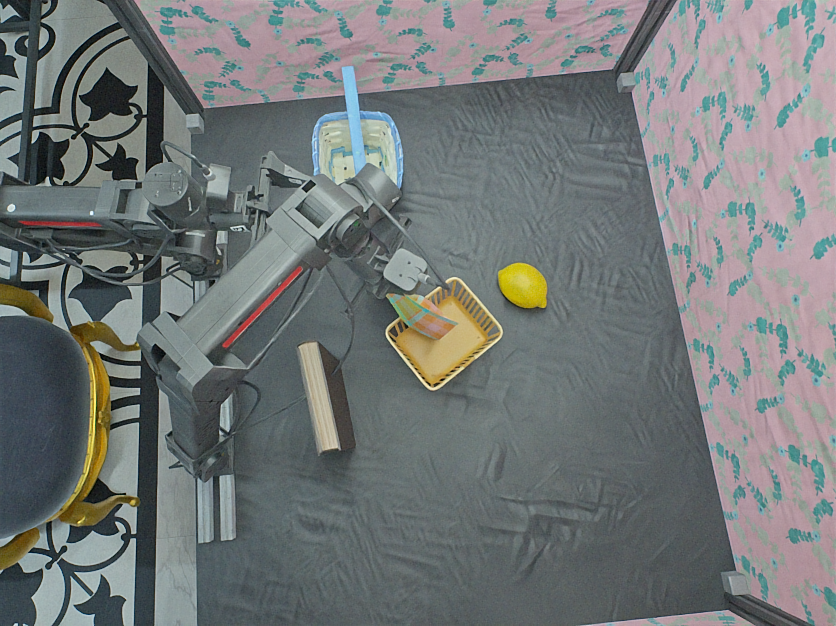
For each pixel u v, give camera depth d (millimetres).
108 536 1692
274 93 1100
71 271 1884
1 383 1299
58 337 1381
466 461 962
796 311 718
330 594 917
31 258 1896
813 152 663
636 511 941
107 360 1814
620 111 1113
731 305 857
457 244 1052
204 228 767
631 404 982
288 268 583
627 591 913
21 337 1336
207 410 630
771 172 738
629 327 1013
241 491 955
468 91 1126
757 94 751
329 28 942
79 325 1514
